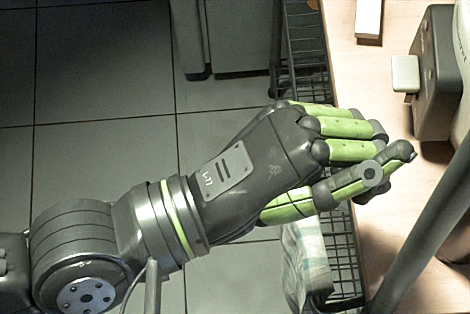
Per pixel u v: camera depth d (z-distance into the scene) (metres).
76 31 1.722
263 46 1.545
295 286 0.796
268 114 0.514
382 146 0.498
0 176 1.577
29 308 0.509
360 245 0.648
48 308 0.504
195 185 0.515
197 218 0.501
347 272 1.476
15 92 1.659
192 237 0.501
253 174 0.490
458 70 0.587
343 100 0.706
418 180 0.671
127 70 1.678
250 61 1.593
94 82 1.666
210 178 0.507
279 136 0.494
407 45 0.729
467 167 0.346
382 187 0.515
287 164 0.481
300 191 0.485
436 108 0.610
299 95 1.643
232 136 1.605
